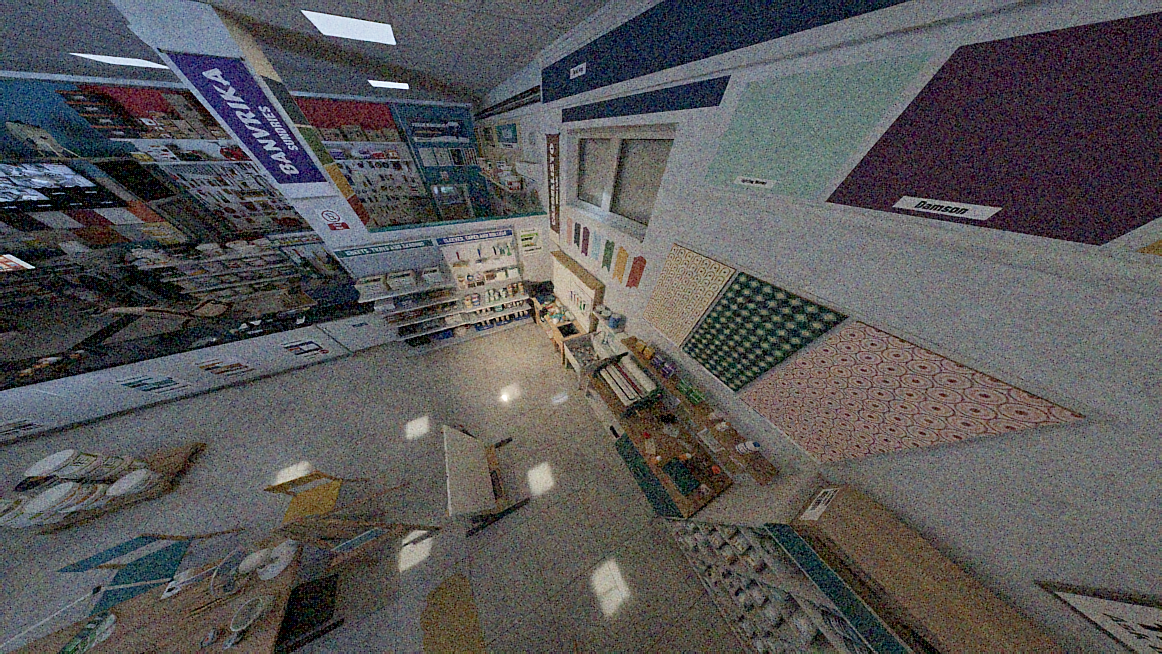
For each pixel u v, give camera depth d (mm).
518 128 3548
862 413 1022
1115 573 663
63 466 2088
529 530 2238
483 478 2027
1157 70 463
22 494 2398
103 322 4576
